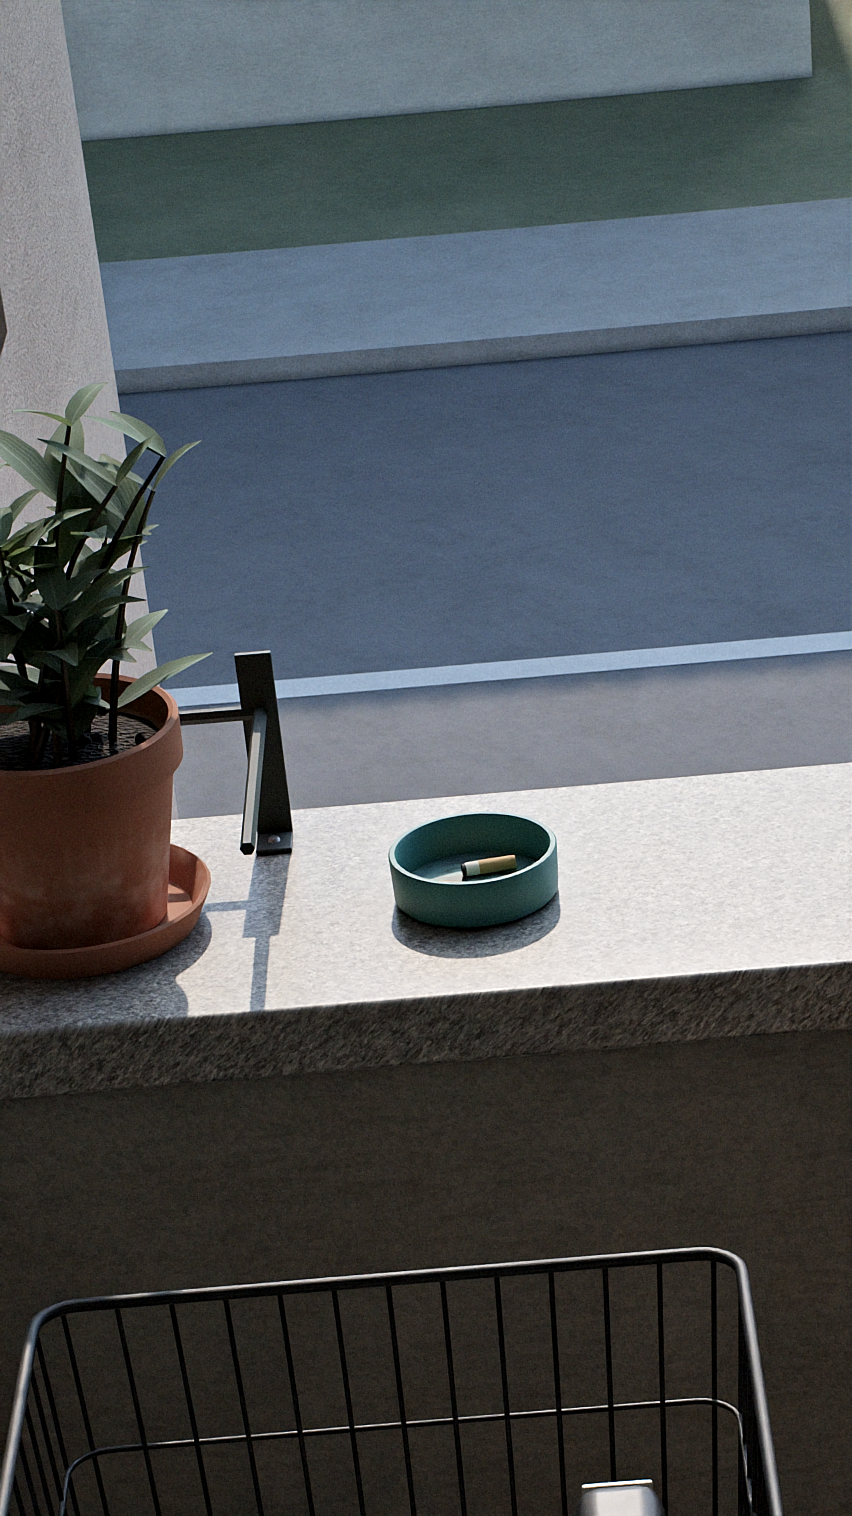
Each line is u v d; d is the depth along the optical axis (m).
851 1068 1.970
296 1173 1.992
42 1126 1.974
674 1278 2.029
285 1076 1.964
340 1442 2.074
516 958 1.957
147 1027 1.931
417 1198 2.001
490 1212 2.006
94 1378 2.050
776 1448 2.083
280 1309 1.781
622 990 1.928
